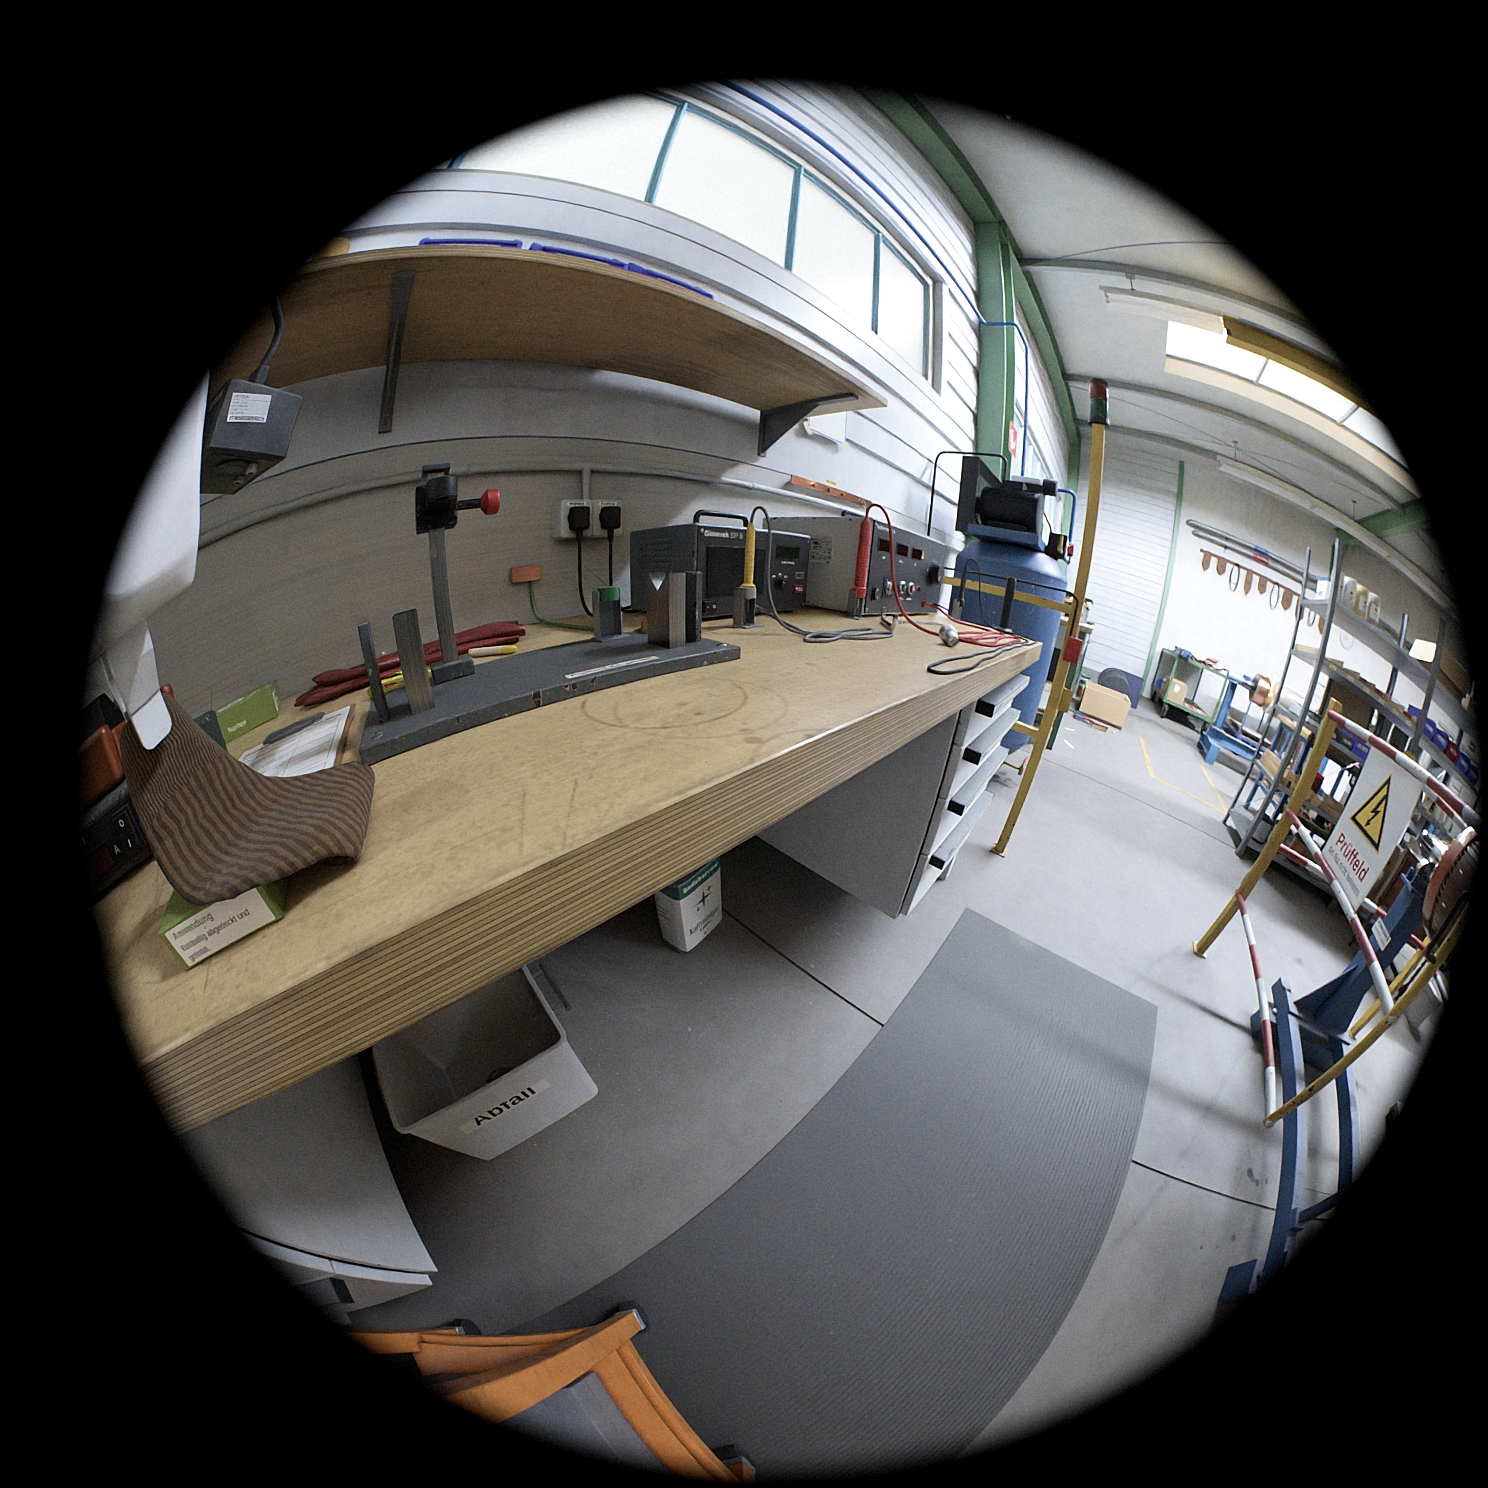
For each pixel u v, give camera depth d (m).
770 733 0.258
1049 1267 0.303
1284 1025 0.475
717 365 0.553
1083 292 1.126
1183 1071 0.606
